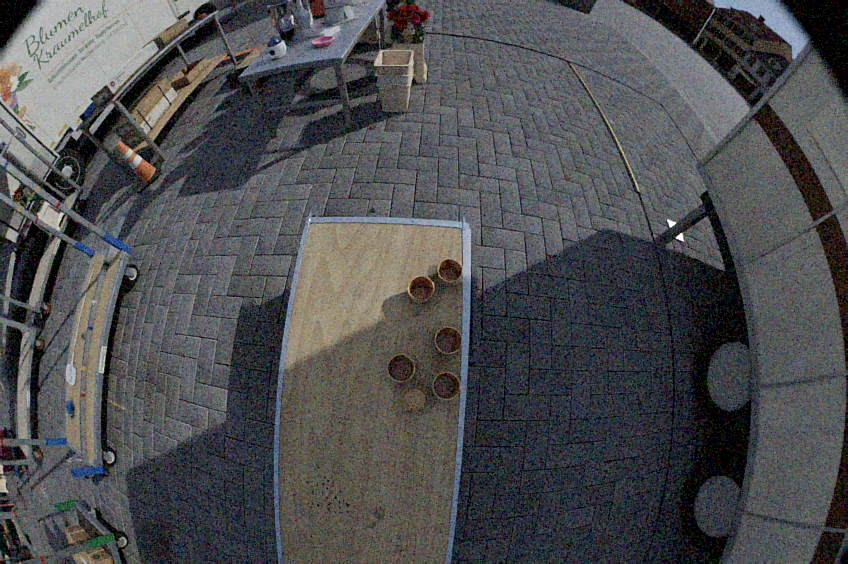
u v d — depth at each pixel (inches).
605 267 47.70
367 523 26.04
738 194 25.01
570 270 47.31
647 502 36.37
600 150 56.50
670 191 54.74
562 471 39.07
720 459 28.24
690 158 61.15
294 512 26.07
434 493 26.98
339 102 47.17
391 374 28.83
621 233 49.80
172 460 38.14
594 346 44.07
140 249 48.89
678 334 44.56
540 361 43.44
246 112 59.38
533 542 36.07
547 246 48.37
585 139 57.01
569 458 39.56
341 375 29.87
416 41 48.64
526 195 51.07
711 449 37.77
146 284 46.58
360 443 28.22
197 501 36.53
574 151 55.41
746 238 25.30
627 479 38.05
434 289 32.14
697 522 27.85
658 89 76.60
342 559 24.76
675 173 57.31
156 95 44.90
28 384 31.24
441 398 27.21
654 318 45.37
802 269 12.31
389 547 25.32
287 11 30.53
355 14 43.08
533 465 39.48
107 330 36.72
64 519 26.97
